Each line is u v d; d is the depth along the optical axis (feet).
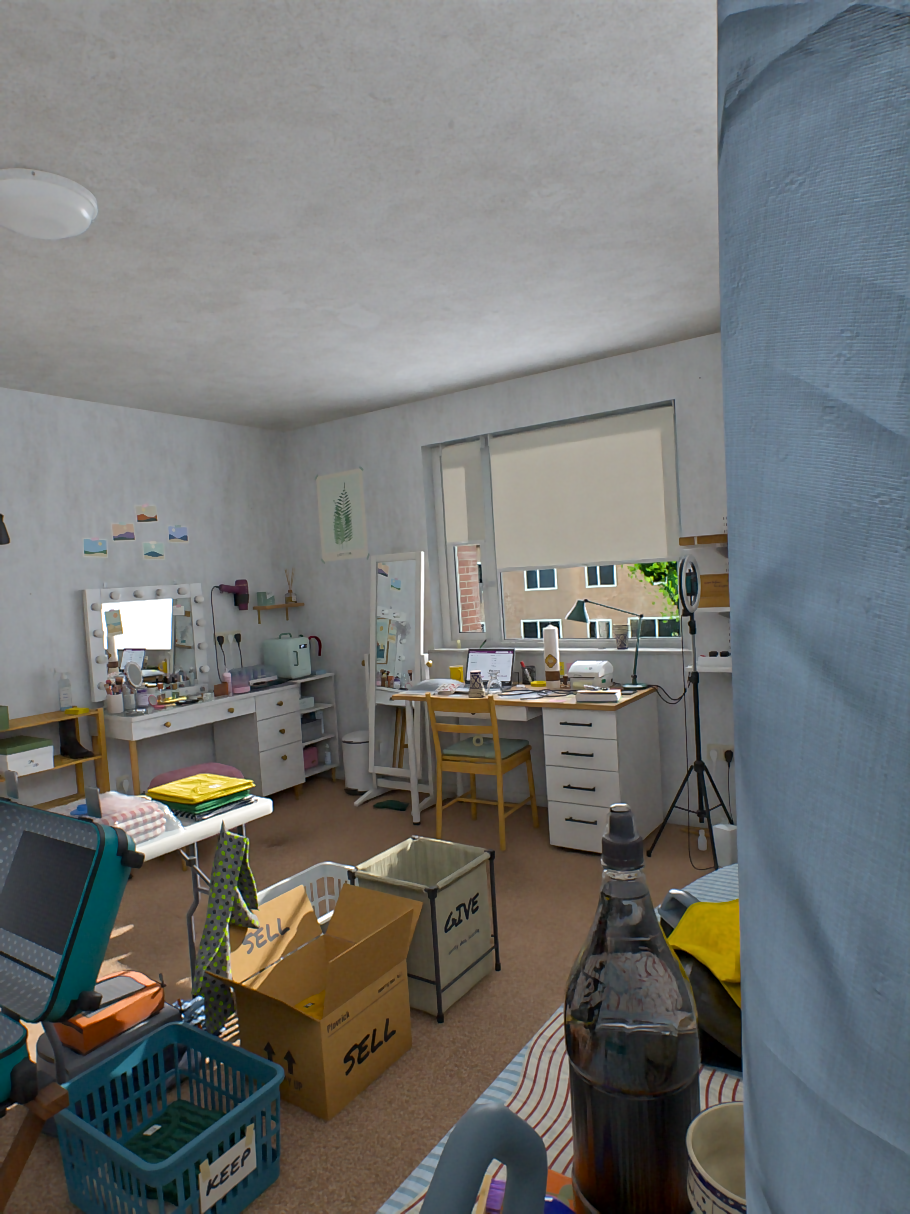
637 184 7.190
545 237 8.234
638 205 7.618
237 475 16.591
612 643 13.843
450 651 15.386
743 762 0.436
